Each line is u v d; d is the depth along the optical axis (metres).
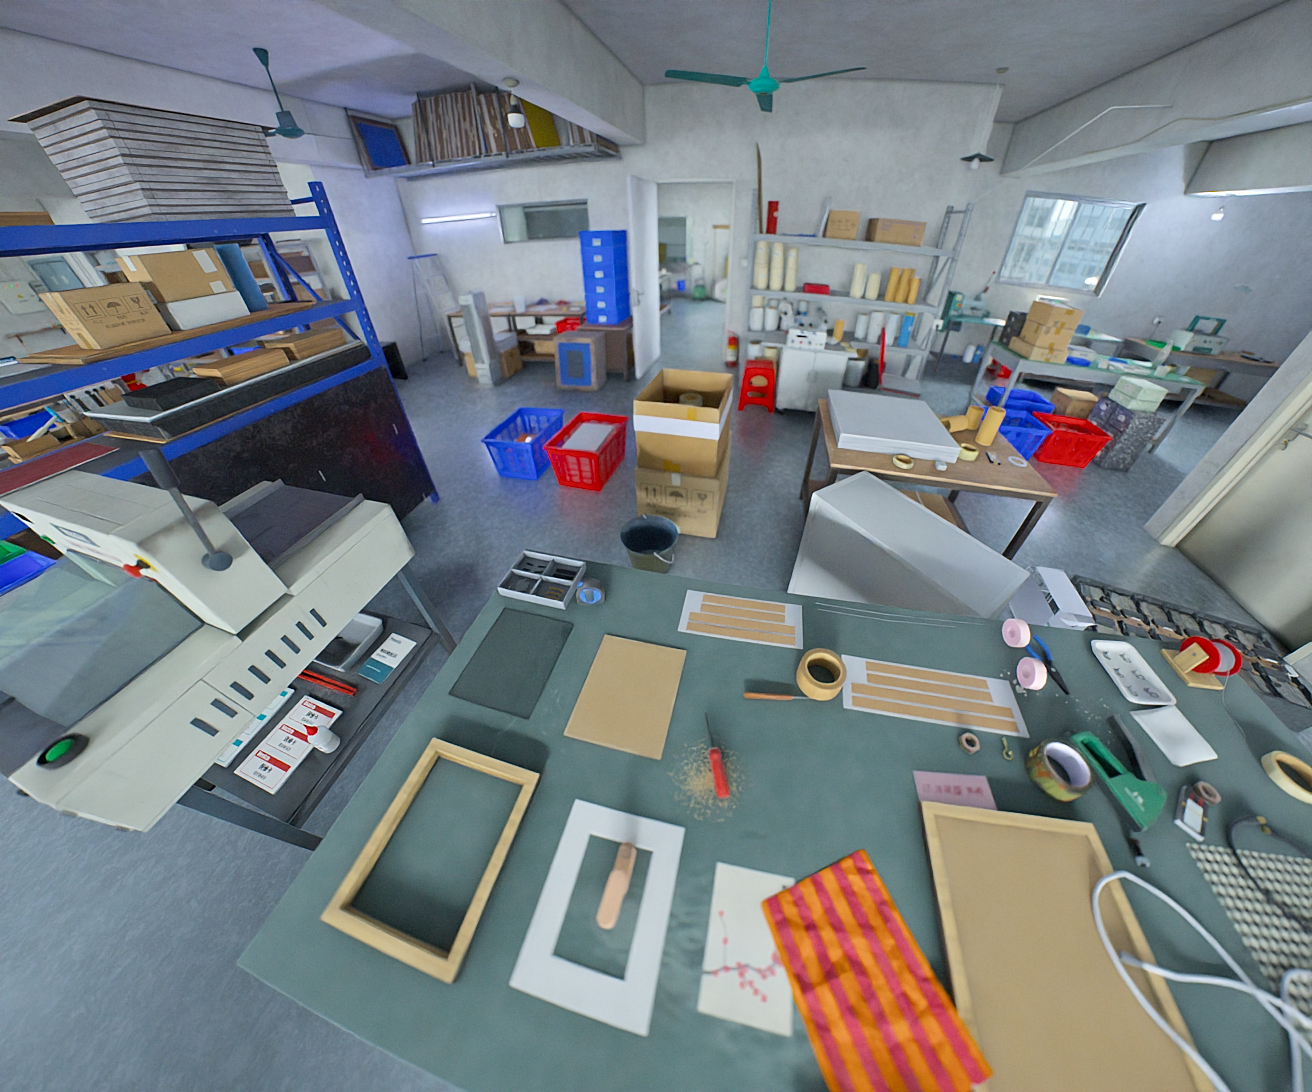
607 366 4.665
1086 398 3.661
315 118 3.444
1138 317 4.813
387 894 0.523
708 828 0.621
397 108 3.890
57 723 0.642
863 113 3.464
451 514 2.668
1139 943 0.451
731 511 2.725
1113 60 2.410
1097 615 1.776
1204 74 1.997
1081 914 0.486
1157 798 0.588
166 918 0.951
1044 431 3.121
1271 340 4.505
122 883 1.000
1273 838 0.543
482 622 0.964
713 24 2.487
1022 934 0.476
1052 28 2.150
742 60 3.076
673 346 5.986
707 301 9.367
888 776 0.679
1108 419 3.251
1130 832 0.573
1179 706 0.744
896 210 3.898
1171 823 0.577
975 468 1.783
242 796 1.059
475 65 1.837
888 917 0.513
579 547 2.427
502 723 0.761
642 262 4.218
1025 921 0.487
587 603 1.021
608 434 2.991
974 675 0.839
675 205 8.612
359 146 3.898
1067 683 0.808
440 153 3.824
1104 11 1.908
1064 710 0.758
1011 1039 0.397
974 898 0.514
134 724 0.662
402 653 1.524
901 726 0.756
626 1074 0.394
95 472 1.106
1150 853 0.546
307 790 1.093
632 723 0.771
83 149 1.045
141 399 1.257
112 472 1.119
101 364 1.059
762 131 3.740
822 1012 0.436
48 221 0.926
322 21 2.136
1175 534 2.351
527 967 0.469
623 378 4.817
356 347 2.020
